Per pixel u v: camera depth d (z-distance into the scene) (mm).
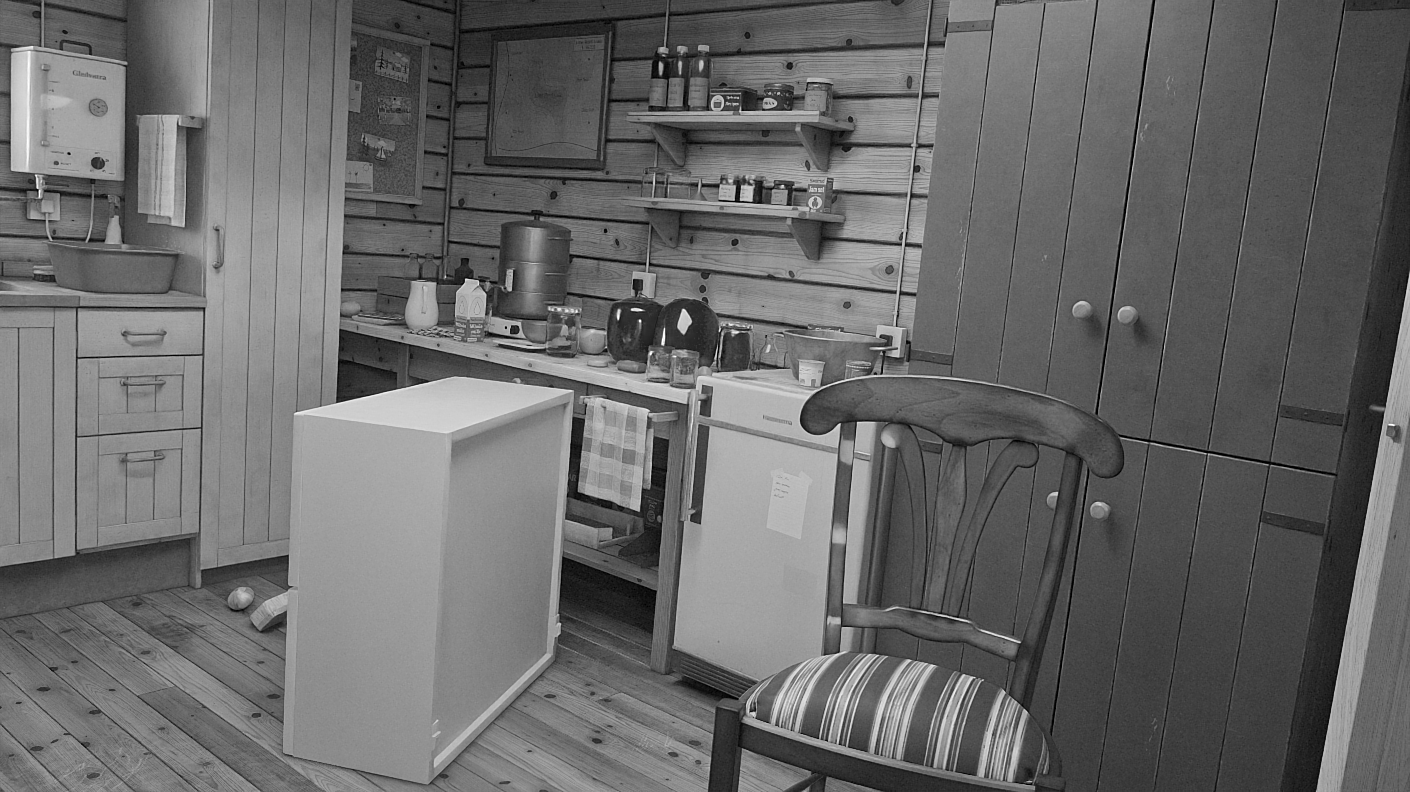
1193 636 2177
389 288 4190
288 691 2395
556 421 2916
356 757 2379
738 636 2820
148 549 3298
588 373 3114
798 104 3395
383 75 4204
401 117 4294
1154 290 2189
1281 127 2026
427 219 4474
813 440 2637
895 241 3205
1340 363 1985
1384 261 2028
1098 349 2268
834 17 3294
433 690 2320
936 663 2550
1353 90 1948
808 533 2661
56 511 3027
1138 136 2192
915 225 3158
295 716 2401
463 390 2808
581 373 3132
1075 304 2257
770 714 1810
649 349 3000
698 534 2888
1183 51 2129
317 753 2400
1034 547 2381
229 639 3024
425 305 3753
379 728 2357
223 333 3311
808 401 2140
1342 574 2228
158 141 3246
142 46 3422
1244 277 2081
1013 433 2074
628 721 2741
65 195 3451
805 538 2667
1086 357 2285
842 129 3259
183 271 3324
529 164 4173
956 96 2441
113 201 3404
